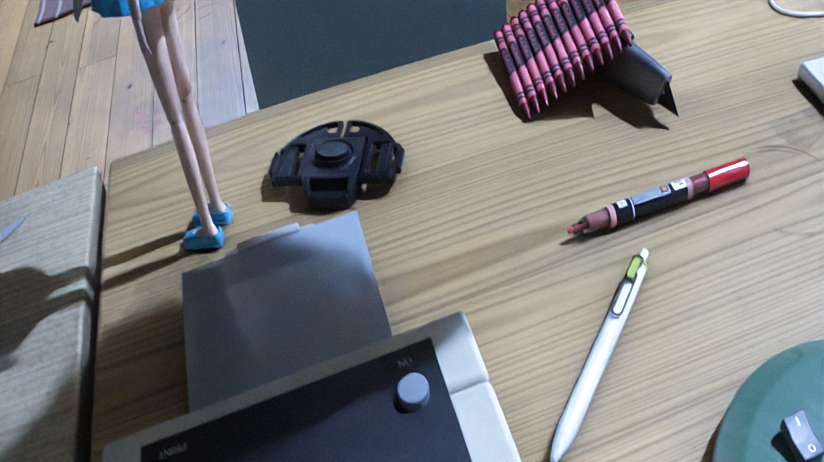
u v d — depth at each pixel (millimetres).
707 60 598
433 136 558
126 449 320
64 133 2026
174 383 431
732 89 572
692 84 579
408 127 568
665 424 392
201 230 495
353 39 1729
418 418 320
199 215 486
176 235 512
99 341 456
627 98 572
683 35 624
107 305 475
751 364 411
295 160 536
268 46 1666
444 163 538
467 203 510
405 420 320
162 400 424
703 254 466
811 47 604
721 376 408
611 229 485
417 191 521
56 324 468
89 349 470
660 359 418
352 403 327
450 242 488
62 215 537
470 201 511
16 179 1912
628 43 537
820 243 465
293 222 511
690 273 457
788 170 509
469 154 542
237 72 2131
